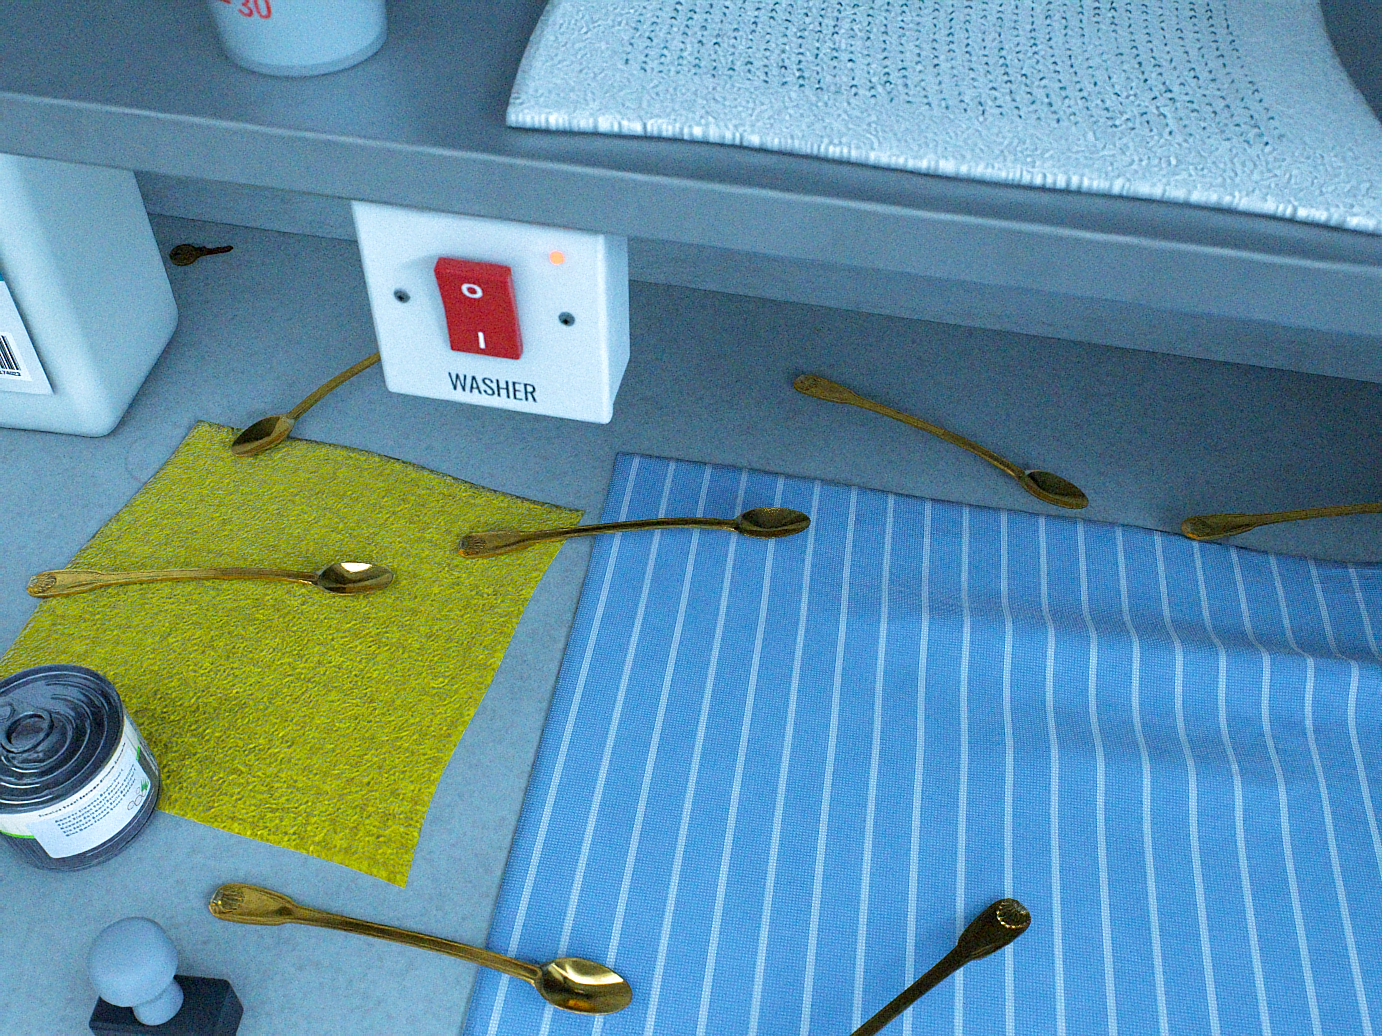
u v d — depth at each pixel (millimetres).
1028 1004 589
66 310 747
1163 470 820
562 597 742
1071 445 833
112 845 621
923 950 606
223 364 869
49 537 765
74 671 623
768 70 455
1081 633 715
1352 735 688
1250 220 407
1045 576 758
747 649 719
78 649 710
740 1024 581
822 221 416
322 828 641
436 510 783
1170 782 660
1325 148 426
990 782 664
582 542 770
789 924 613
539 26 470
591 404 497
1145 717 693
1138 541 777
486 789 659
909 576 756
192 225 972
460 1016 582
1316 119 438
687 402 853
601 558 760
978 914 618
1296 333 862
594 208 430
